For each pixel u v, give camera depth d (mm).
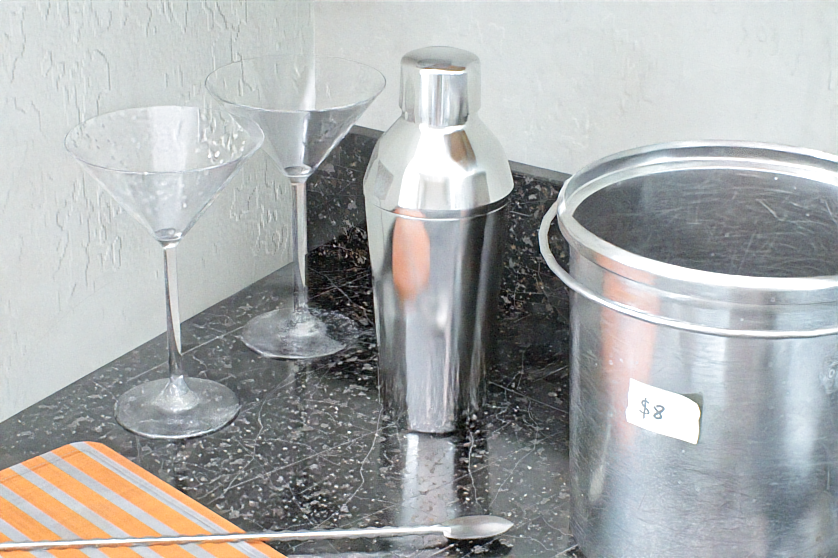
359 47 1269
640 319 854
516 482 1041
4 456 1060
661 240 1014
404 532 979
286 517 1004
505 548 978
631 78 1161
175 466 1053
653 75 1152
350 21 1266
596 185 975
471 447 1077
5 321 1088
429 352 1063
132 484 1026
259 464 1056
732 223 1016
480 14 1206
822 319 852
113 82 1119
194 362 1173
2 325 1087
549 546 980
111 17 1104
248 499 1020
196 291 1241
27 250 1090
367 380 1153
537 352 1192
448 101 1014
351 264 1313
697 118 1145
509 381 1154
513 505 1018
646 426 895
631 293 872
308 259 1325
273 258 1309
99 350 1168
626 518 927
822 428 882
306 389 1141
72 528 983
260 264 1297
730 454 883
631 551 933
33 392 1124
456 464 1059
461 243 1031
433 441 1083
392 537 987
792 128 1112
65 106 1088
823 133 1103
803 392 868
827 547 920
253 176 1265
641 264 854
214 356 1181
